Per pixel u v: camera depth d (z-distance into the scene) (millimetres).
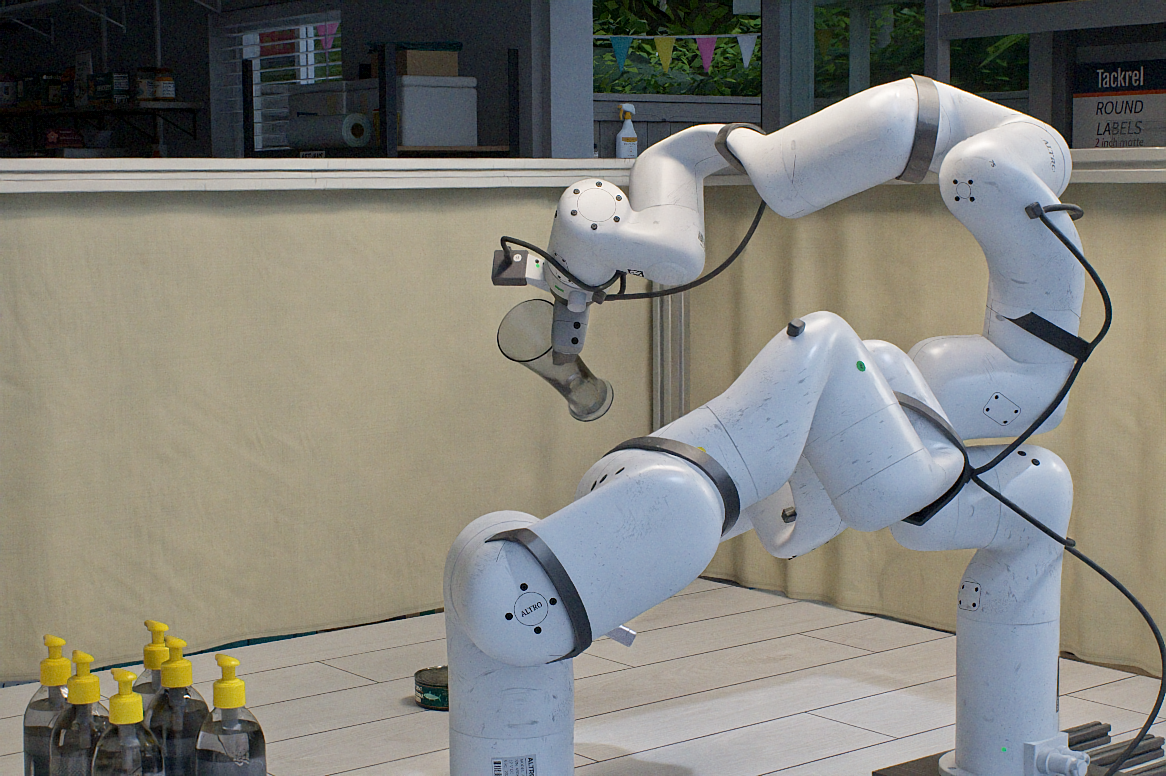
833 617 2706
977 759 1864
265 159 2490
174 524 2507
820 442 1555
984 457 1835
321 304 2624
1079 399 2440
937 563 2630
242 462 2582
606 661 2470
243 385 2573
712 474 1437
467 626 1405
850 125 1829
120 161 2369
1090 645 2448
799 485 1799
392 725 2187
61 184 2324
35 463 2383
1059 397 1796
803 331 1533
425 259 2726
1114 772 1823
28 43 8315
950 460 1620
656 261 1971
